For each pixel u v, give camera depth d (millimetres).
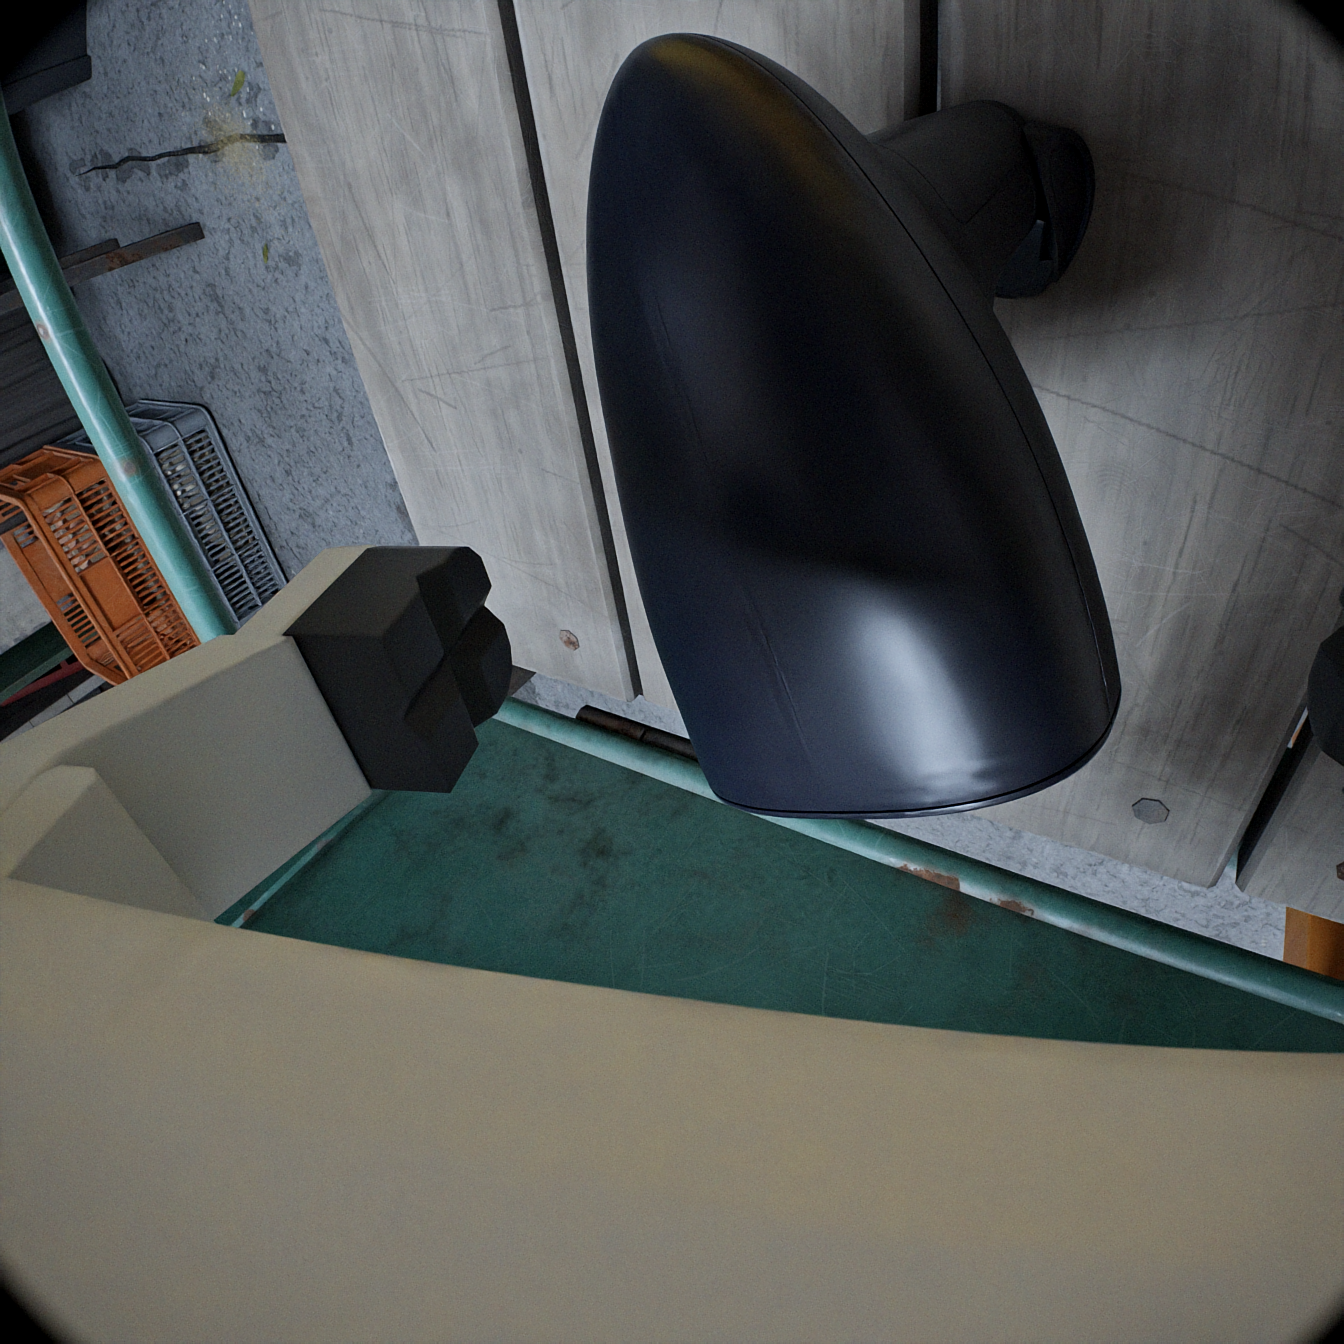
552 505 329
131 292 1496
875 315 77
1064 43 153
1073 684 83
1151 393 189
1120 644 234
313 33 245
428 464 356
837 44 177
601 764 383
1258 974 256
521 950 308
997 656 81
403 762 70
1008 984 274
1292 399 172
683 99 80
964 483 78
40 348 1548
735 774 108
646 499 98
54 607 1686
